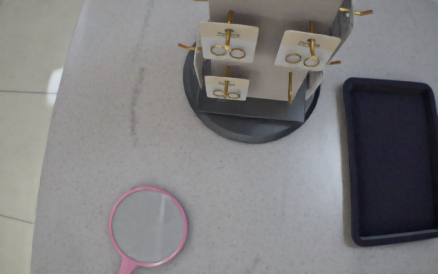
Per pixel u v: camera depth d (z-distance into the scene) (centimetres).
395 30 57.6
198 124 53.8
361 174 51.1
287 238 49.4
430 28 57.8
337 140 52.8
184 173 52.0
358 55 56.3
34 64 159.4
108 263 48.9
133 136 53.5
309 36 28.8
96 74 56.3
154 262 48.0
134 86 55.5
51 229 50.2
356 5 58.9
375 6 58.9
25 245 138.1
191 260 49.0
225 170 52.0
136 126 53.9
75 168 52.5
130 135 53.6
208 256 49.1
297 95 51.0
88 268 48.8
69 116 54.6
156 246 48.5
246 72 41.7
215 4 29.1
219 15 30.7
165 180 51.8
